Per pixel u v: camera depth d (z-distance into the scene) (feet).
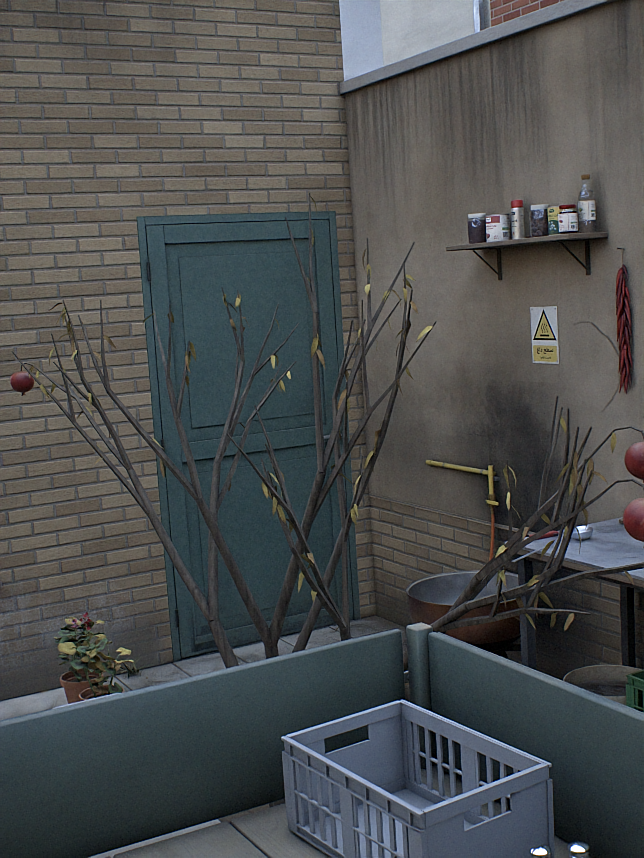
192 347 10.153
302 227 19.232
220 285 18.609
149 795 7.336
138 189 17.770
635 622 14.759
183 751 7.431
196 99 18.122
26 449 17.226
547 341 15.623
